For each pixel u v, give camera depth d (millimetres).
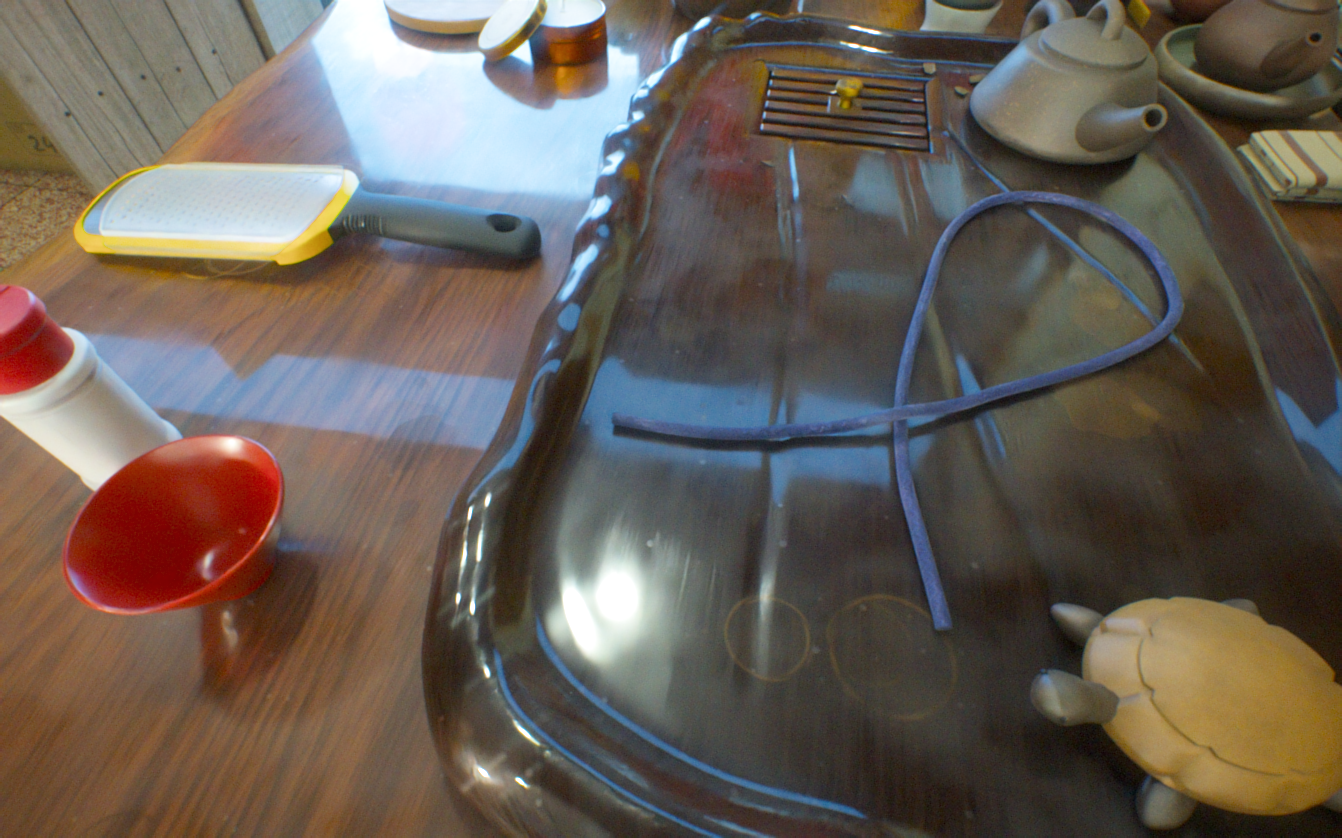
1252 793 175
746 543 241
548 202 445
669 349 301
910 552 239
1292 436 268
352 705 250
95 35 1533
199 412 336
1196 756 178
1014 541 241
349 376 350
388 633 266
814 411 278
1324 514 247
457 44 591
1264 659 185
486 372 352
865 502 251
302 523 297
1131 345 291
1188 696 182
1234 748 175
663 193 375
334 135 498
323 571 283
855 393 284
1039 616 224
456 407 337
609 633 221
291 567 284
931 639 219
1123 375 290
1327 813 188
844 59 474
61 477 313
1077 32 369
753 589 231
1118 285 327
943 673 213
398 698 251
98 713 248
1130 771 195
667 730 202
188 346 365
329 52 583
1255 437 269
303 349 363
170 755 239
